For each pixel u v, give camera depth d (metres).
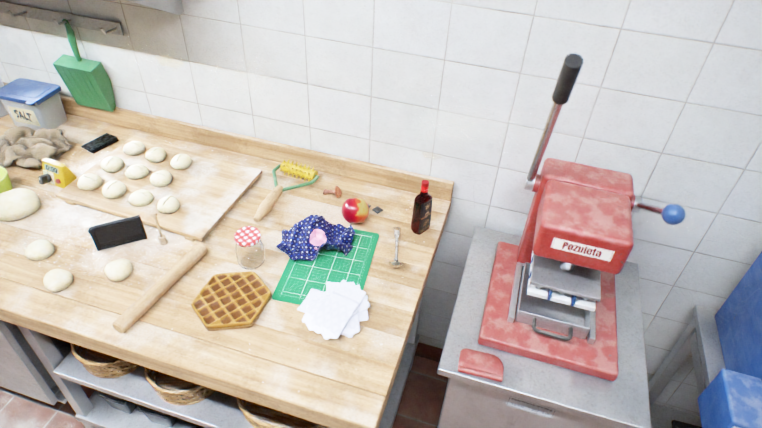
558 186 1.271
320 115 1.634
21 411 2.011
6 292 1.317
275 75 1.591
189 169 1.684
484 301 1.461
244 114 1.722
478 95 1.435
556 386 1.273
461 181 1.631
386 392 1.159
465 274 1.534
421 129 1.556
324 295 1.343
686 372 1.856
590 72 1.307
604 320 1.387
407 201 1.654
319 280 1.390
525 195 1.592
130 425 1.767
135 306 1.259
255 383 1.161
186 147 1.817
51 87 1.817
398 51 1.424
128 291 1.337
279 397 1.140
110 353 1.251
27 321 1.279
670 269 1.604
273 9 1.457
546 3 1.238
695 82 1.249
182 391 1.462
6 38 1.826
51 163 1.600
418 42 1.392
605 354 1.307
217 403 1.528
